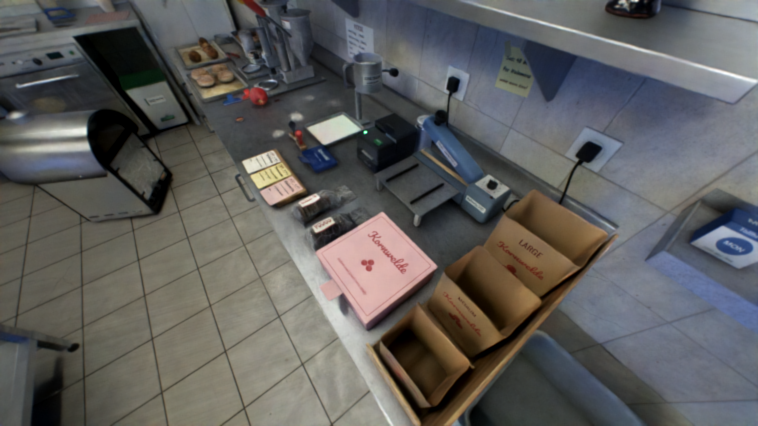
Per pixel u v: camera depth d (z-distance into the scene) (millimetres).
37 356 1296
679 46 290
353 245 599
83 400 1185
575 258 503
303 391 1215
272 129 1018
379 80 800
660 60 278
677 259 405
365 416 1158
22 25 1801
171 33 2211
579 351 925
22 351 1098
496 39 651
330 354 1315
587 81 545
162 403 1181
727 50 283
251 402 1188
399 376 442
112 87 2090
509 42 628
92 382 1229
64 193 1585
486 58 695
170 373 1256
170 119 2524
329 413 1164
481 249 469
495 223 730
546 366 853
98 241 1732
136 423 1135
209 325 1398
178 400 1188
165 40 2216
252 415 1156
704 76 260
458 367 429
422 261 574
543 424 786
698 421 696
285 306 1468
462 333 481
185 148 2384
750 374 556
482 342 428
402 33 889
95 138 1470
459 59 761
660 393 747
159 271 1598
